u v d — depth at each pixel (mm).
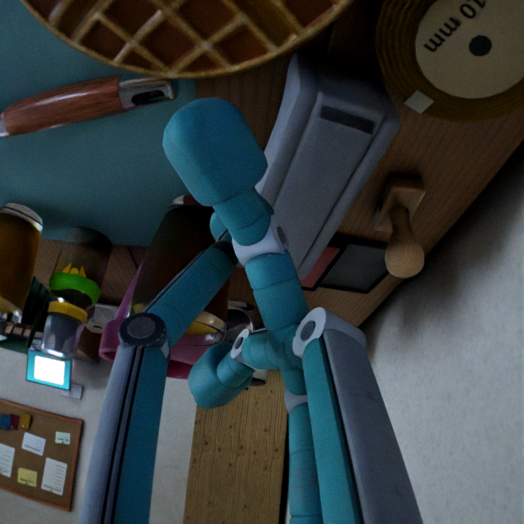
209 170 91
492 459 240
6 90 222
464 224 349
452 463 296
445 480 299
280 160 196
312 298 514
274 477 1125
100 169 305
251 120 249
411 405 413
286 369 107
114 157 291
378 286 463
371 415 64
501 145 233
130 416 81
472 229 333
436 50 160
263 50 160
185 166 92
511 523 191
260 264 105
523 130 215
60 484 1797
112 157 291
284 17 142
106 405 84
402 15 149
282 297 104
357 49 189
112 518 60
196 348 378
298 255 260
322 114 172
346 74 188
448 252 379
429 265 423
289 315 104
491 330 283
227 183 93
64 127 260
